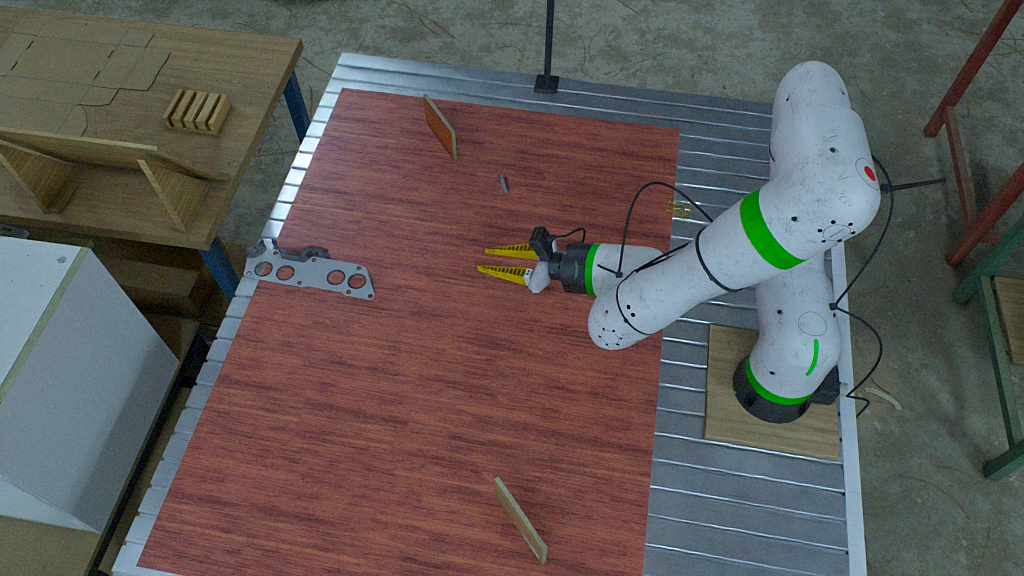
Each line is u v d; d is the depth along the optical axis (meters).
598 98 2.010
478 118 1.971
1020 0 2.539
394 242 1.757
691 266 1.168
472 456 1.476
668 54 3.359
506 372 1.574
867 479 2.313
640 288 1.250
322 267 1.717
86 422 1.634
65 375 1.545
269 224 1.791
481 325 1.635
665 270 1.218
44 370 1.482
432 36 3.437
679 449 1.483
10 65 2.193
